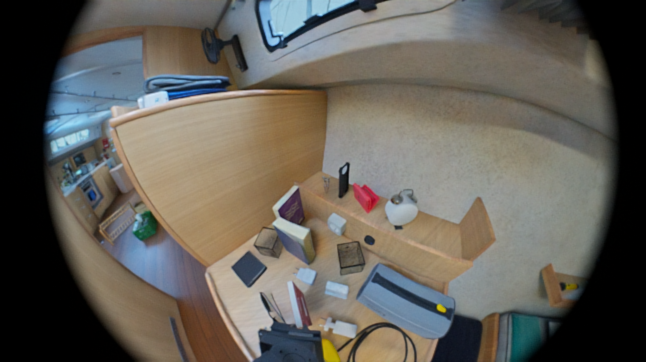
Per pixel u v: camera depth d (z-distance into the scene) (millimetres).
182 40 355
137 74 477
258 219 453
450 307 122
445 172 374
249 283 262
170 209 203
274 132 442
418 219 390
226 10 356
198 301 432
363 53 235
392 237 317
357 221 388
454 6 90
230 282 257
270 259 360
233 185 356
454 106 321
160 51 285
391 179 500
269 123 418
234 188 360
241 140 353
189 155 241
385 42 187
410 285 200
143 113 131
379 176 531
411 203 334
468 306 232
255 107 365
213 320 353
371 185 559
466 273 294
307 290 278
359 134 579
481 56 118
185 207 238
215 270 277
